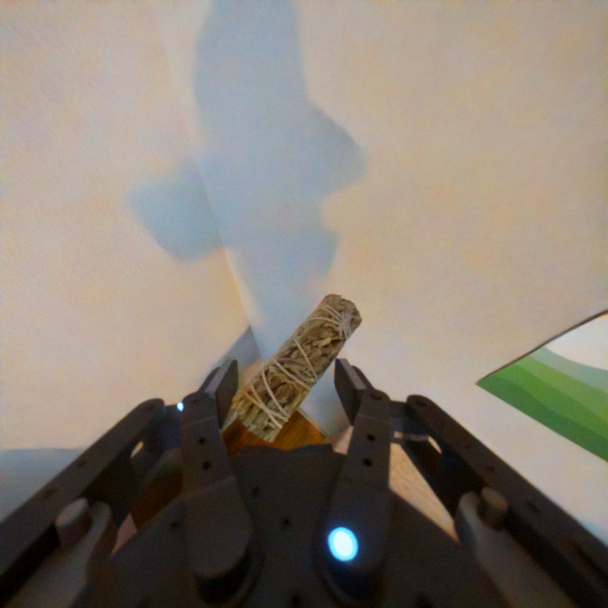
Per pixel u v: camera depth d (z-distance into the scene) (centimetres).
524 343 11.3
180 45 15.4
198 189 28.9
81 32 13.0
